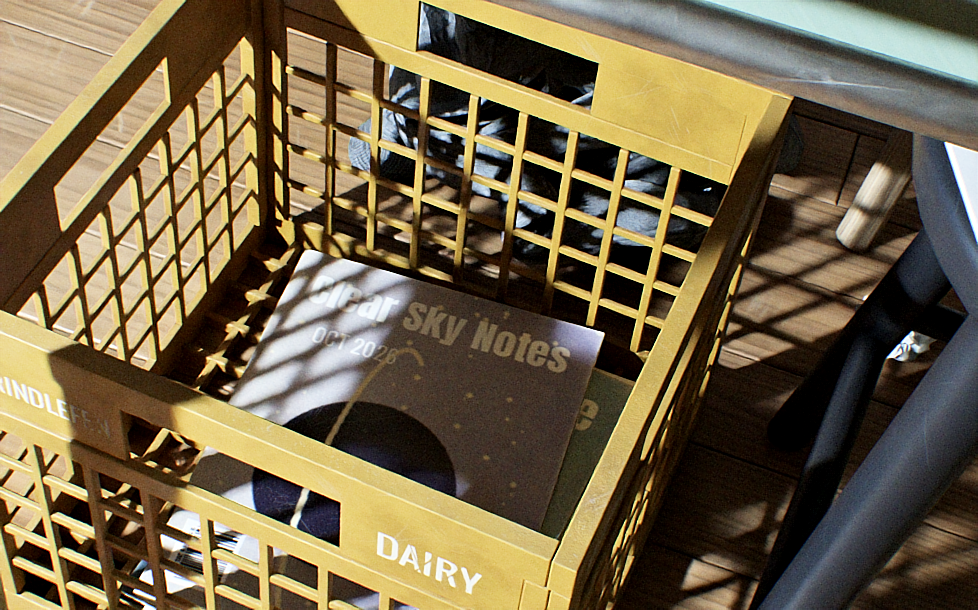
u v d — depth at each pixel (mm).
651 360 759
